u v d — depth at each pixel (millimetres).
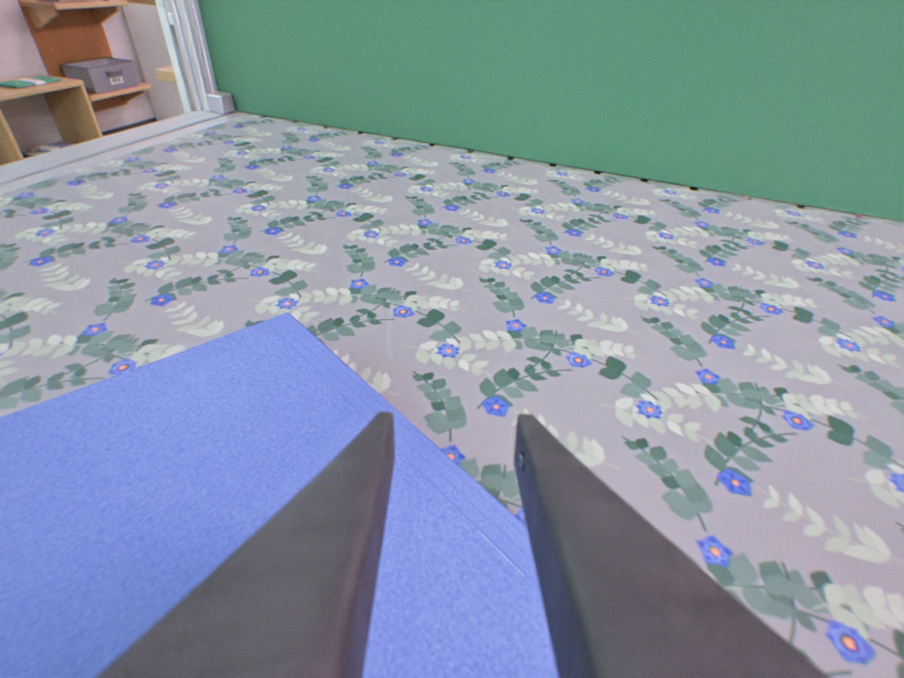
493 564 196
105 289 370
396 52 651
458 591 187
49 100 2675
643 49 546
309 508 85
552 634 80
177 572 186
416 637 173
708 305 386
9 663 159
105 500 208
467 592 187
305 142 675
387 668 165
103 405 251
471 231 475
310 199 520
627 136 602
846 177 541
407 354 324
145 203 495
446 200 533
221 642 61
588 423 281
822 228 514
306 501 87
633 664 59
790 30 491
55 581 180
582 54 571
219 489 216
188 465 225
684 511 238
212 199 510
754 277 425
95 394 257
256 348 296
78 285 373
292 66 720
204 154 620
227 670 58
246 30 716
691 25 519
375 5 628
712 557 220
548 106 617
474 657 169
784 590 209
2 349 311
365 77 687
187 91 938
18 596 175
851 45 480
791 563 219
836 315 382
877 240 496
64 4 2436
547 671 167
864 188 540
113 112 3066
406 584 188
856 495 249
